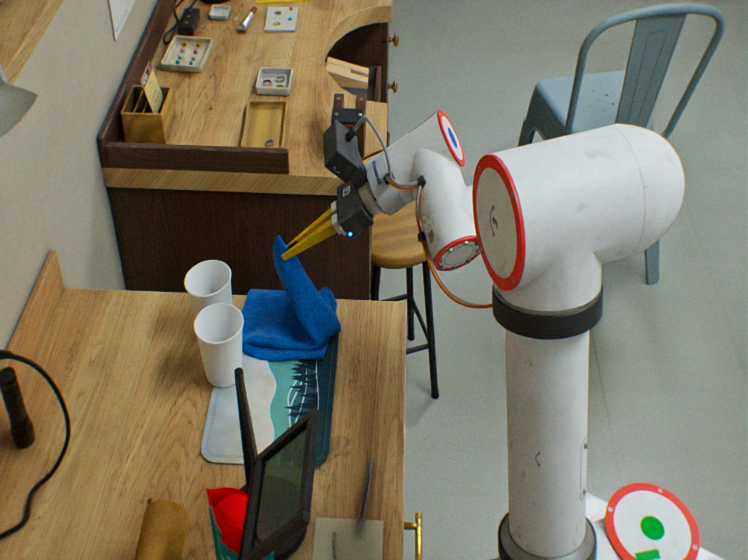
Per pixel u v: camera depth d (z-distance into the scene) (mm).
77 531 1227
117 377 1424
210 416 1366
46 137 1503
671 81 3923
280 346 1455
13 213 1382
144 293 1561
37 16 1069
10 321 1381
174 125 1894
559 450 938
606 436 2545
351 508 1257
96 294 1558
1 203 1339
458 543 2298
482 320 2869
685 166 3475
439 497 2396
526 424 939
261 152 1749
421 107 3755
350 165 1286
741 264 3072
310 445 911
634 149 868
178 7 2273
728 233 3189
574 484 961
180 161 1769
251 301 1546
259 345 1456
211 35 2172
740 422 2586
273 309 1529
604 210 849
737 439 2542
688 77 3948
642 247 893
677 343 2805
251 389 1405
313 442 917
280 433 1345
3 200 1345
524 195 828
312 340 1459
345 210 1350
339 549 1208
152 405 1385
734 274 3036
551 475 949
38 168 1473
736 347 2796
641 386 2679
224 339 1432
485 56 4061
